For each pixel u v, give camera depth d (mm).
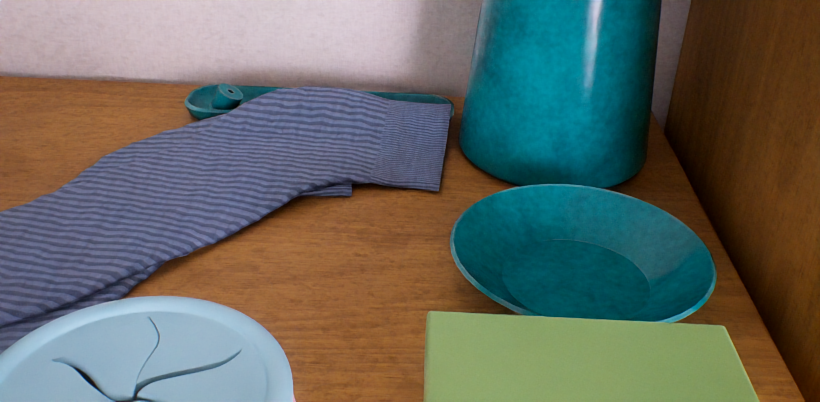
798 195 356
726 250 436
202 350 200
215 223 394
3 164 450
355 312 350
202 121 485
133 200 405
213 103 506
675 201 439
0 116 501
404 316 349
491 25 428
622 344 246
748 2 422
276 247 390
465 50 545
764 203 391
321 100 488
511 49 419
